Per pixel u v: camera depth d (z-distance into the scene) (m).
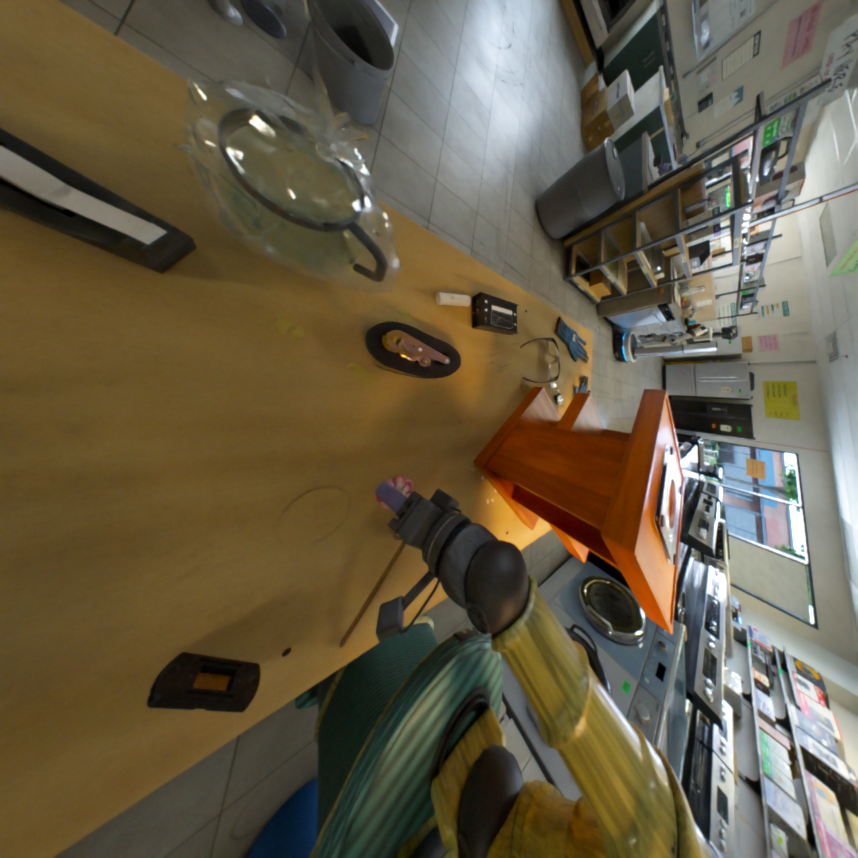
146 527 0.215
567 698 0.189
